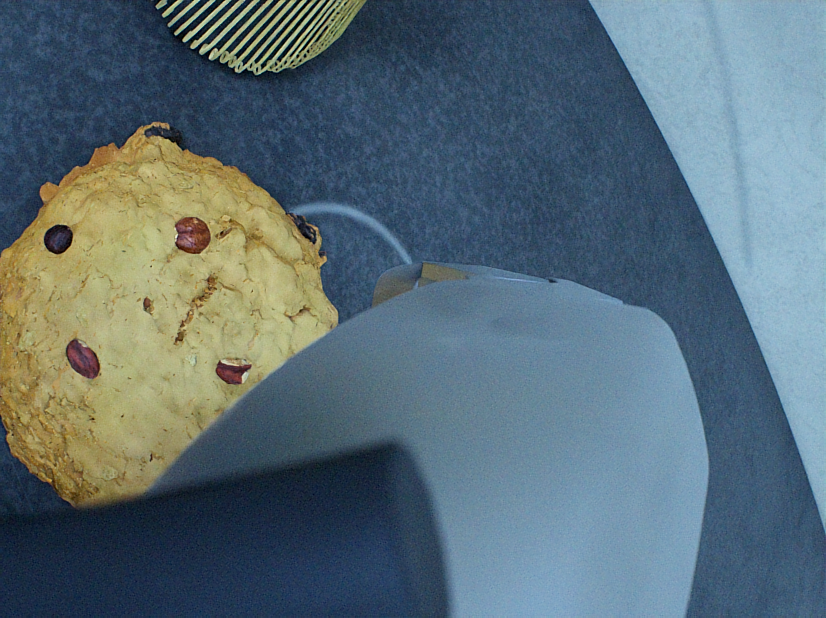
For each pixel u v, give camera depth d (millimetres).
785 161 310
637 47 315
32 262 141
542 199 265
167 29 177
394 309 70
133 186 156
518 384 52
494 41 256
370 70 219
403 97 227
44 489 151
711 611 334
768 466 381
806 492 423
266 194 179
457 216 237
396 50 226
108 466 145
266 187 194
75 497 149
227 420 52
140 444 147
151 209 153
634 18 306
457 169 239
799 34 264
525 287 83
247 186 176
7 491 145
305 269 177
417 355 57
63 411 139
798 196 318
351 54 215
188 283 155
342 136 211
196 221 157
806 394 398
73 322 142
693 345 329
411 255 224
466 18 248
